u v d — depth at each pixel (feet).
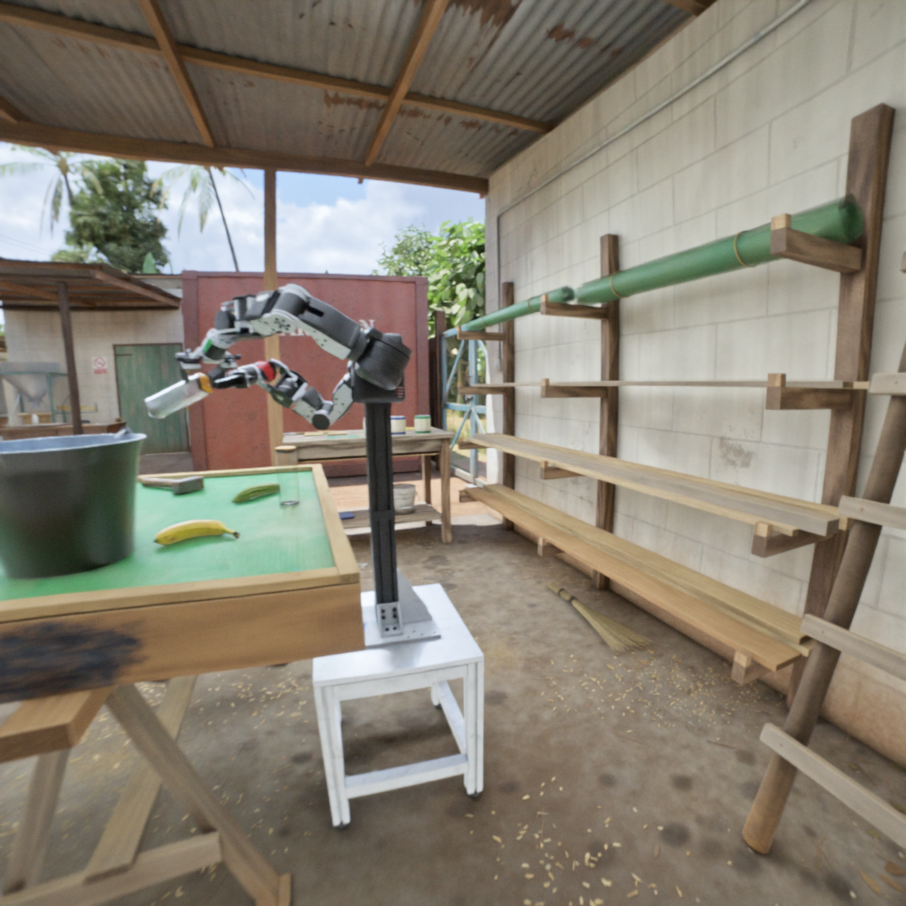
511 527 11.701
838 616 2.925
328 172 10.217
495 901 2.814
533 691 5.255
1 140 7.997
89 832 3.260
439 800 3.686
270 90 7.816
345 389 4.142
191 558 2.744
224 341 3.270
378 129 8.779
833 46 3.871
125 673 2.055
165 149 8.921
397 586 3.868
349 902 2.811
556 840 3.258
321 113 8.747
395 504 10.869
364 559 9.745
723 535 5.655
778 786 2.998
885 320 3.692
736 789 3.603
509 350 10.992
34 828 2.163
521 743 4.386
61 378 24.142
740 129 4.825
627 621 6.848
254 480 5.297
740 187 4.932
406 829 3.388
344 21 5.960
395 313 18.853
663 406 6.588
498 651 6.175
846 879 2.853
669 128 5.817
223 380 3.622
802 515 3.758
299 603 2.335
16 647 1.869
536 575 8.804
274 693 5.154
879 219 3.612
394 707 4.989
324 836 3.304
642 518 7.175
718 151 5.143
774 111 4.431
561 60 6.724
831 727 4.225
